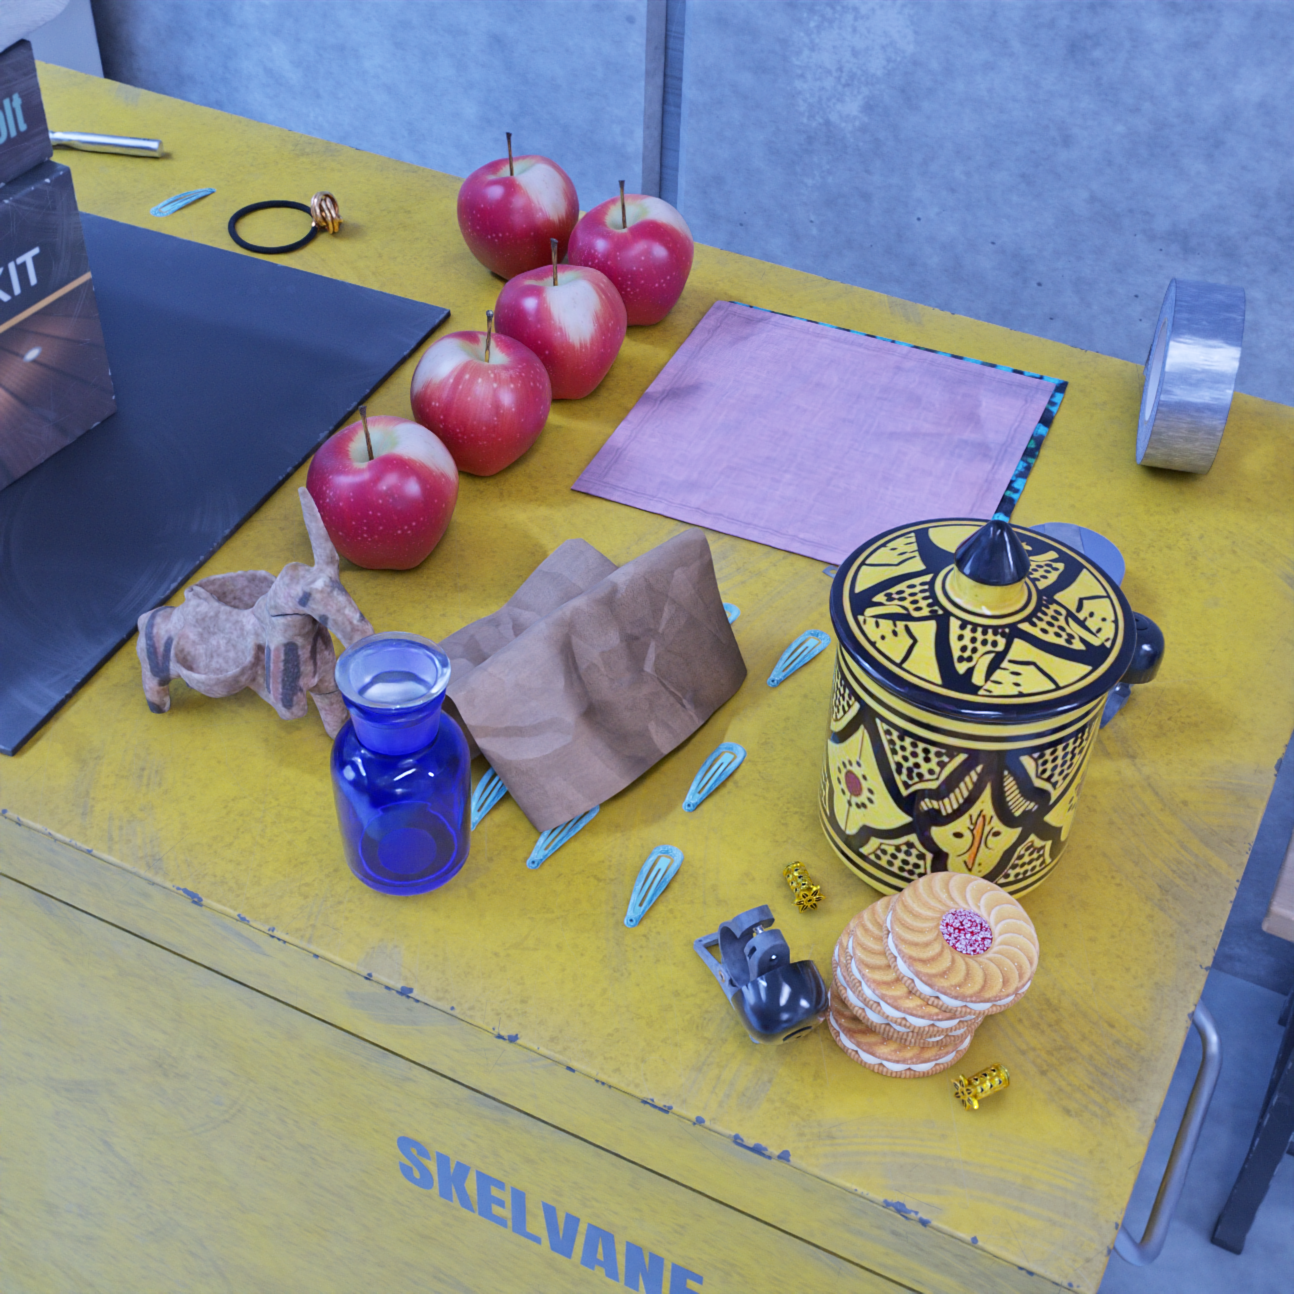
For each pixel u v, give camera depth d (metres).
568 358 1.026
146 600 0.920
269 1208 0.970
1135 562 0.973
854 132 1.514
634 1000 0.752
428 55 1.662
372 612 0.926
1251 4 1.312
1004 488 1.014
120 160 1.269
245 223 1.210
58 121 1.309
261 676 0.819
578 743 0.810
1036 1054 0.738
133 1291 1.135
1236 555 0.979
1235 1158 1.725
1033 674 0.702
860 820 0.765
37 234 0.937
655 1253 0.812
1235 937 1.852
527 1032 0.739
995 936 0.707
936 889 0.716
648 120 1.601
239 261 1.165
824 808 0.794
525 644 0.818
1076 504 1.009
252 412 1.043
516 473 1.015
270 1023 0.848
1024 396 1.081
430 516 0.913
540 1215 0.839
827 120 1.519
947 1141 0.706
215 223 1.209
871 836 0.764
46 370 0.978
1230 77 1.349
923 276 1.565
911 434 1.049
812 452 1.034
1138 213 1.444
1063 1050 0.739
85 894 0.829
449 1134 0.833
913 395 1.079
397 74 1.690
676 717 0.846
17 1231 1.166
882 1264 0.711
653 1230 0.800
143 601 0.919
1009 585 0.709
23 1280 1.216
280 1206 0.962
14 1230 1.167
